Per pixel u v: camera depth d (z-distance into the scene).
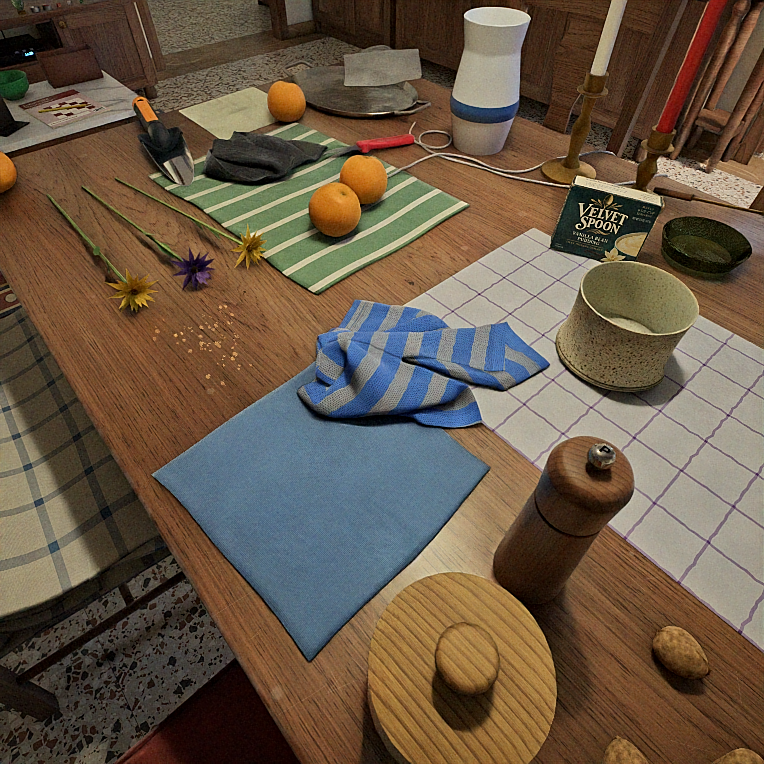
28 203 0.750
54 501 0.678
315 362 0.537
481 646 0.255
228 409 0.499
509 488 0.443
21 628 0.602
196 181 0.787
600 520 0.270
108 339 0.563
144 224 0.714
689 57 0.601
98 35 2.552
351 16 3.358
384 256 0.661
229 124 0.929
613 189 0.607
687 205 0.751
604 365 0.496
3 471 0.696
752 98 2.092
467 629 0.261
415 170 0.818
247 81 3.101
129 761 0.559
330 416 0.483
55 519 0.664
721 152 2.272
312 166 0.822
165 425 0.486
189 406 0.501
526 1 1.200
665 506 0.431
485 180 0.797
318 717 0.332
